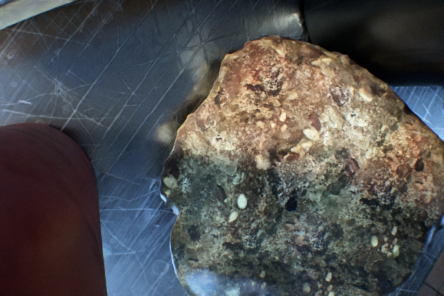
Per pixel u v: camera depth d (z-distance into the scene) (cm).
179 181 13.8
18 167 5.5
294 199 13.6
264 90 14.4
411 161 13.7
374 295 12.7
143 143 15.8
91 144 15.1
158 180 16.1
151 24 15.5
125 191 15.7
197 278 12.9
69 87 14.7
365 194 13.5
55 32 14.3
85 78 14.8
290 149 13.9
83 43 14.7
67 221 5.2
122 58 15.2
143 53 15.5
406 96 20.1
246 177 13.7
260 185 13.7
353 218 13.3
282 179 13.7
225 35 16.5
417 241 13.0
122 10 15.1
